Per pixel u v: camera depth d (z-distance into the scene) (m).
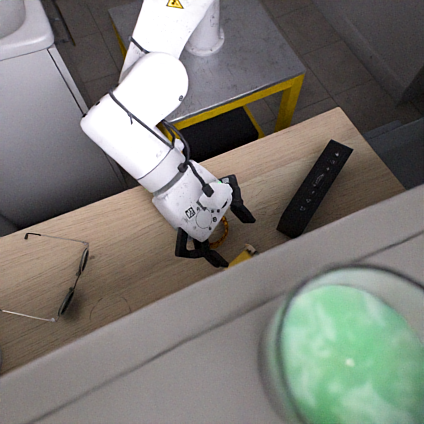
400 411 0.177
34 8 0.900
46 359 0.238
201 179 0.481
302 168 0.712
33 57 0.893
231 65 1.059
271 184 0.698
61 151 1.184
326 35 2.036
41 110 1.023
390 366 0.185
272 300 0.255
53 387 0.231
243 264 0.262
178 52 0.581
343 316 0.194
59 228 0.664
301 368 0.184
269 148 0.734
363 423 0.175
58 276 0.627
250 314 0.247
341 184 0.696
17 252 0.646
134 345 0.240
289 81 1.063
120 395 0.228
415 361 0.185
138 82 0.460
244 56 1.073
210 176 0.560
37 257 0.641
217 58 1.071
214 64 1.061
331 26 2.059
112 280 0.622
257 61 1.064
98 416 0.225
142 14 0.540
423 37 1.555
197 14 0.534
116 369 0.235
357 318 0.194
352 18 1.869
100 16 2.111
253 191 0.692
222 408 0.225
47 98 0.999
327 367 0.185
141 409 0.225
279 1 2.152
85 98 1.213
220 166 0.717
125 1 2.162
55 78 0.959
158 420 0.223
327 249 0.266
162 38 0.560
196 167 0.546
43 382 0.233
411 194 0.284
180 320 0.246
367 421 0.176
